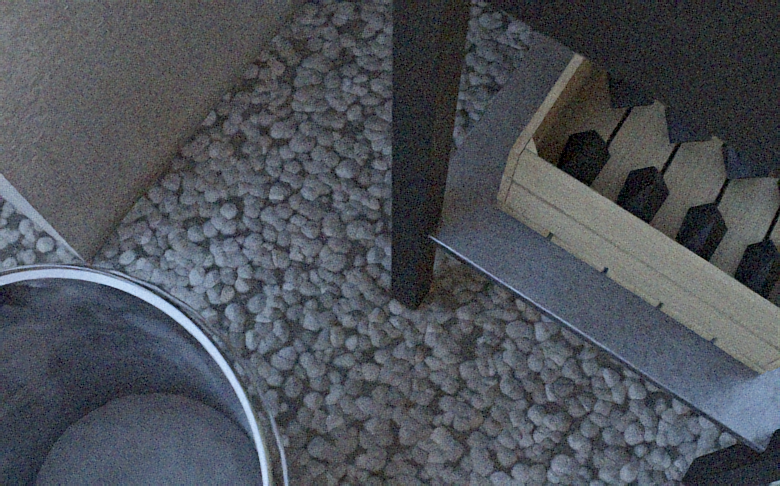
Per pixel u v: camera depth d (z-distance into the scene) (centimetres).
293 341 101.1
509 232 80.5
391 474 95.4
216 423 87.9
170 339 67.7
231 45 106.9
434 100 55.4
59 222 93.9
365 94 112.8
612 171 81.3
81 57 81.1
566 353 100.0
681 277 69.7
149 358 77.4
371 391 98.8
